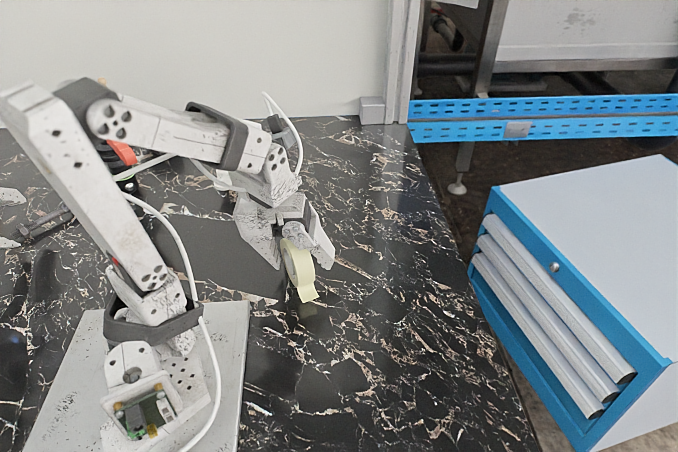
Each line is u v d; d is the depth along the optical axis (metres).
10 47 0.665
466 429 0.365
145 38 0.672
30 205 0.589
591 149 2.074
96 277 0.492
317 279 0.490
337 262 0.510
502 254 1.184
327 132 0.738
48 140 0.217
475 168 1.953
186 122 0.283
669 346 0.802
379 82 0.749
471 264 1.354
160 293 0.318
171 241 0.536
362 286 0.482
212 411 0.348
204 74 0.716
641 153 2.048
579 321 0.926
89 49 0.676
